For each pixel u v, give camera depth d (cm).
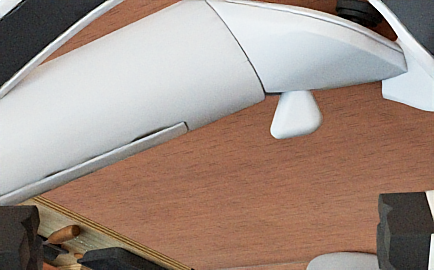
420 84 28.8
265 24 27.2
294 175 43.5
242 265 57.1
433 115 35.7
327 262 50.7
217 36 27.6
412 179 41.1
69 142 26.4
